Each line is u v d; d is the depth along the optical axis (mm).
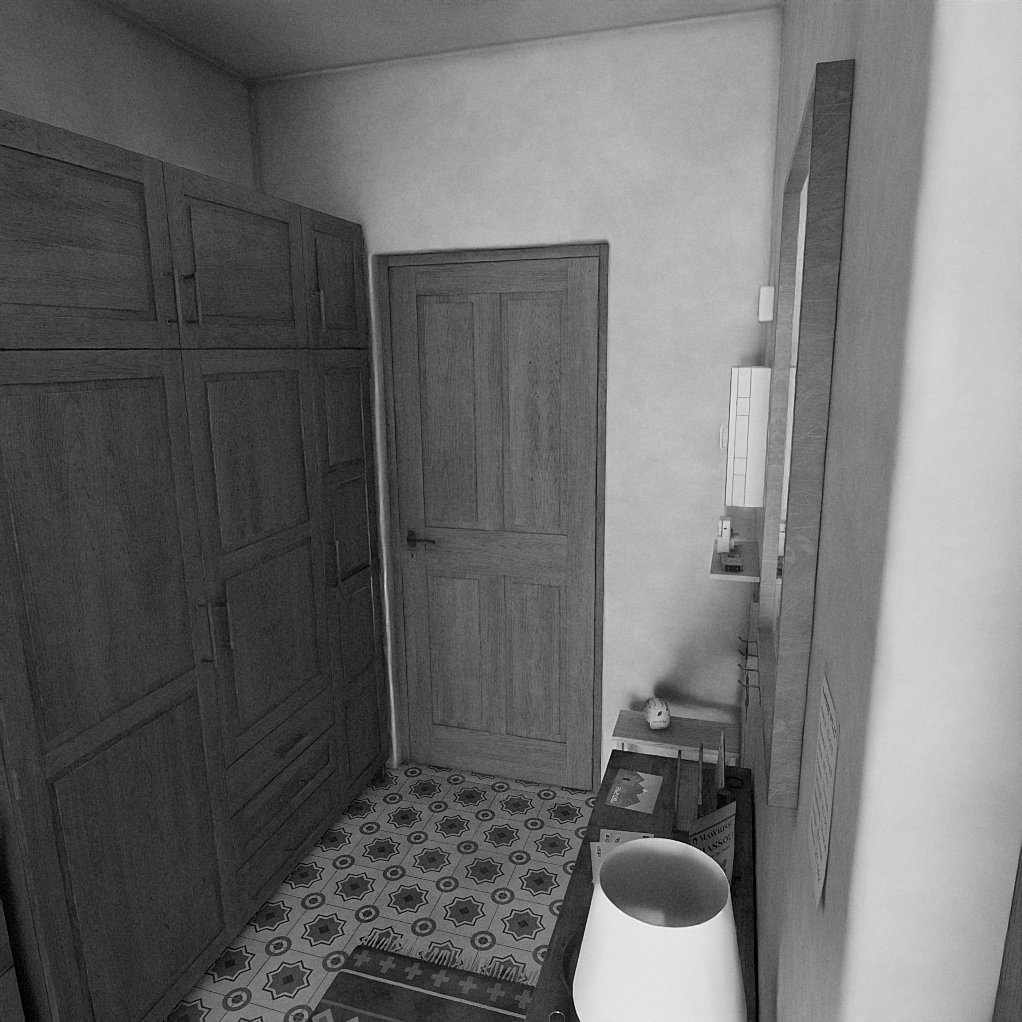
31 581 1484
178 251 1823
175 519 1871
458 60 2516
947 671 388
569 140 2464
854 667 467
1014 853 397
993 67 329
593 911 886
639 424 2590
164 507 1826
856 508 492
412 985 2095
